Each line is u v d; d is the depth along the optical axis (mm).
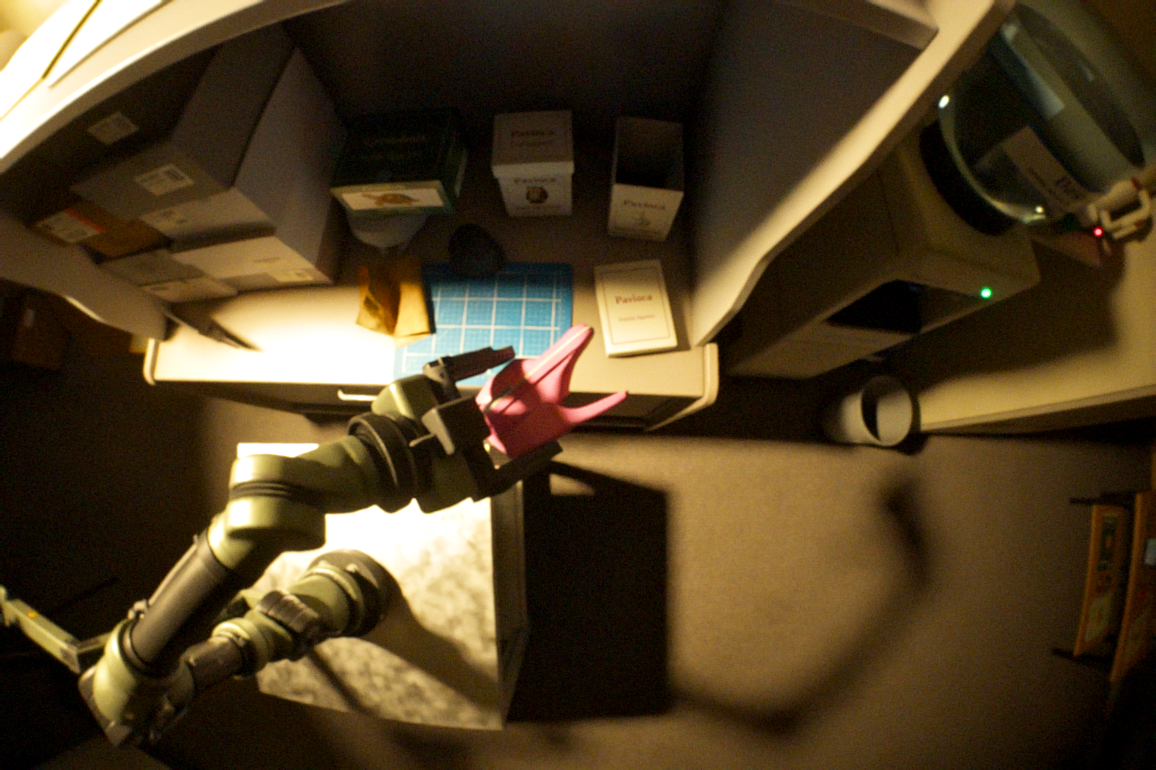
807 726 1219
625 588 1307
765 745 1213
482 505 749
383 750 1215
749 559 1316
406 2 441
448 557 736
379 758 1209
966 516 1319
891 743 1188
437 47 536
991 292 534
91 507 1325
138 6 138
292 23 432
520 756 1220
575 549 1326
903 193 492
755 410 1383
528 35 523
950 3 115
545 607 1300
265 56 380
